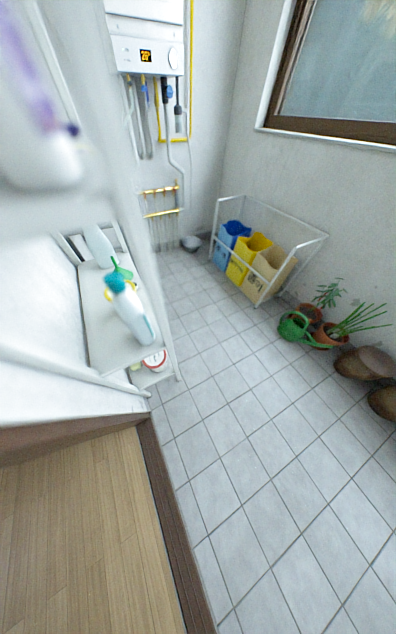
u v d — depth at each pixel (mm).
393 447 814
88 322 479
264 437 833
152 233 1642
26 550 618
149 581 580
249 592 569
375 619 541
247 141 1159
